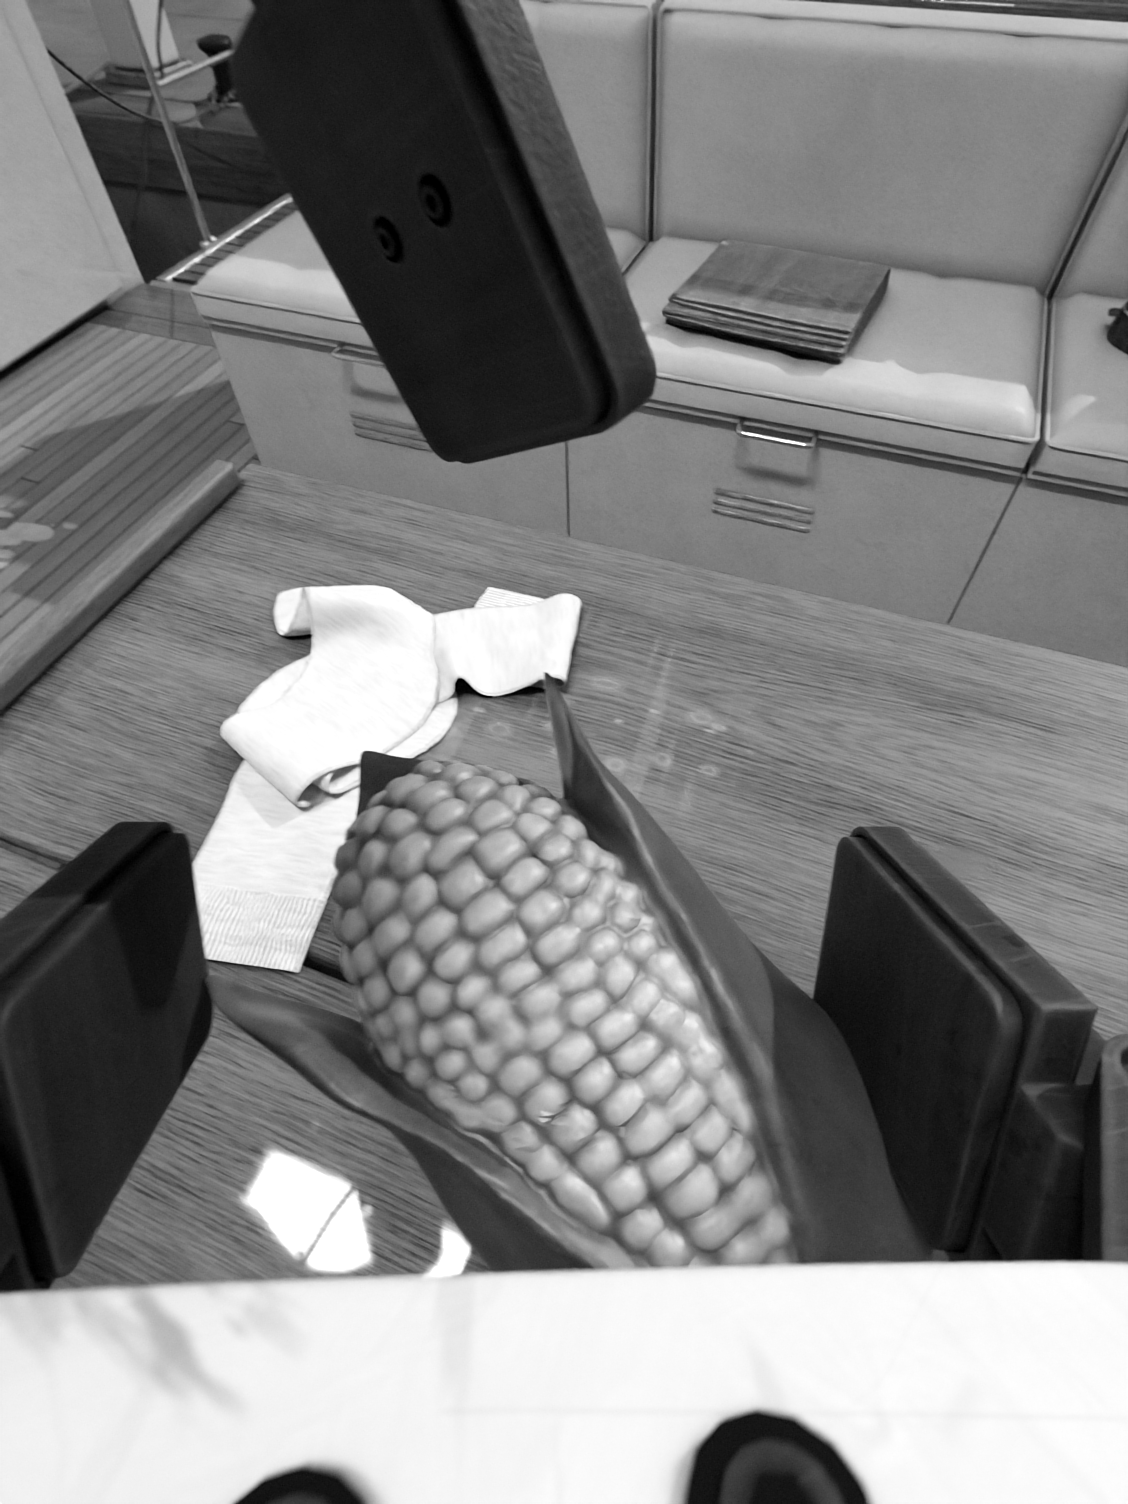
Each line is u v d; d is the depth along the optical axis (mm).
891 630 529
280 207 2854
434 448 88
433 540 592
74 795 458
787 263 1342
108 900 79
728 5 1252
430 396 82
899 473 1268
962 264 1396
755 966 94
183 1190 338
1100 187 1301
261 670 515
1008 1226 69
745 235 1488
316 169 70
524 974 84
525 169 57
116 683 510
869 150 1308
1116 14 1212
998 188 1286
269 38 64
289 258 1485
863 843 98
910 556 1374
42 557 1705
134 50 3665
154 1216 333
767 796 452
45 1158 68
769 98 1296
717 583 559
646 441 1387
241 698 501
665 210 1498
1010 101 1194
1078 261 1347
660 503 1476
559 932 85
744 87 1293
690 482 1418
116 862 84
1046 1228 65
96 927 76
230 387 2114
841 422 1221
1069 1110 65
